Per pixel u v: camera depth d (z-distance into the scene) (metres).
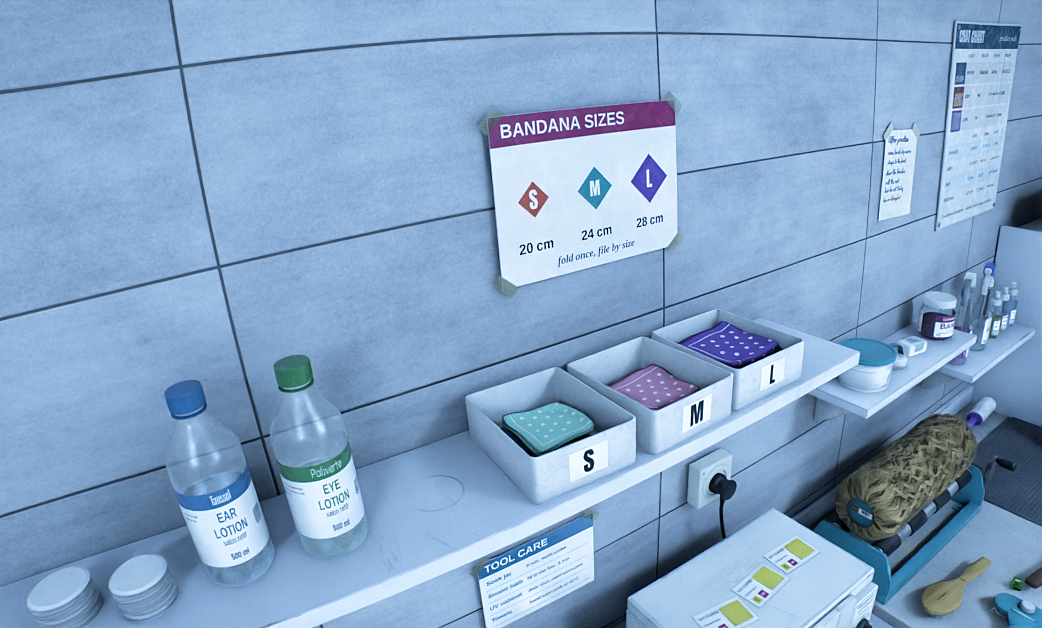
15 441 0.528
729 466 1.058
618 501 0.986
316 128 0.609
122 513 0.598
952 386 1.669
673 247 0.901
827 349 0.901
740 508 1.189
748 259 0.998
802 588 0.877
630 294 0.881
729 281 0.986
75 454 0.560
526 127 0.719
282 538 0.608
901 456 1.179
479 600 0.890
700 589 0.909
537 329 0.813
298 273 0.638
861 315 1.249
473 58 0.673
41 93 0.474
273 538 0.609
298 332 0.654
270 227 0.611
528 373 0.824
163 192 0.550
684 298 0.941
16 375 0.517
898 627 1.071
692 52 0.829
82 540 0.582
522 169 0.731
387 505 0.653
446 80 0.665
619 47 0.766
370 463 0.738
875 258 1.225
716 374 0.763
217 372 0.619
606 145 0.783
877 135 1.123
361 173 0.645
